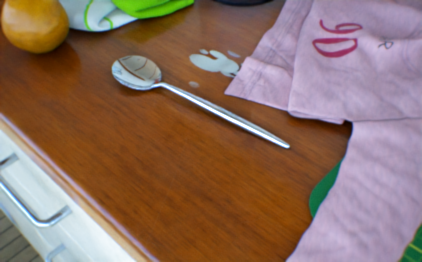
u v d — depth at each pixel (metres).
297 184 0.359
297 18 0.528
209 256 0.315
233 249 0.319
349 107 0.408
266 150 0.386
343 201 0.338
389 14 0.518
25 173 0.585
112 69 0.458
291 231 0.328
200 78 0.462
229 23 0.537
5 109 0.438
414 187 0.345
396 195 0.342
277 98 0.431
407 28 0.501
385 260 0.303
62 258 0.838
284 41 0.498
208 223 0.335
